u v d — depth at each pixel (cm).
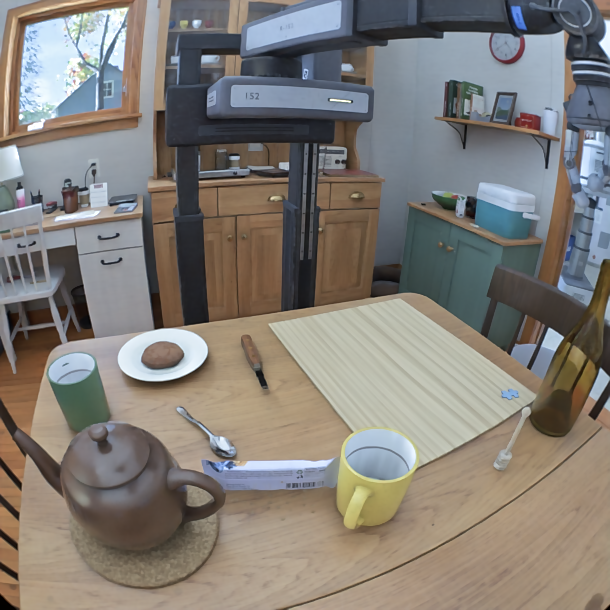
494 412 56.1
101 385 49.3
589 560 28.0
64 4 137.5
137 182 208.3
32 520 31.3
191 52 83.7
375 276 289.7
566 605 23.3
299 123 99.0
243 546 35.4
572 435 49.8
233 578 31.3
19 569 24.1
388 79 241.1
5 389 148.4
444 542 35.9
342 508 39.2
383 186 276.0
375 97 243.7
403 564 33.8
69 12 148.2
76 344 68.4
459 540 35.7
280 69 72.3
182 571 30.3
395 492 35.5
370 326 81.2
